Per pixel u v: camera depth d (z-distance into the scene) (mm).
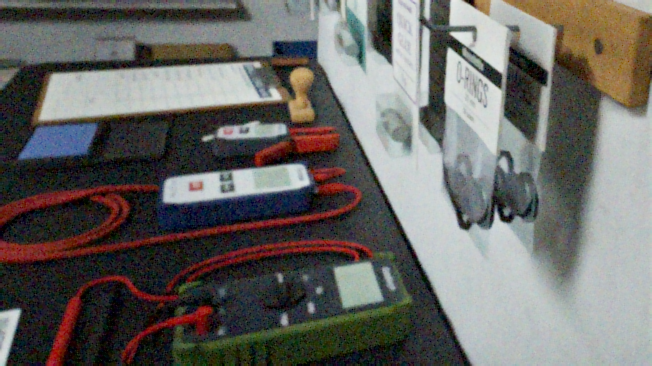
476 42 331
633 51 297
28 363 464
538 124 323
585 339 363
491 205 320
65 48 2936
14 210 641
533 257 421
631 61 298
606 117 341
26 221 633
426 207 637
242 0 3229
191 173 761
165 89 1003
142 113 906
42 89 954
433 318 555
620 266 330
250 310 490
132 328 508
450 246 572
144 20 3053
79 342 488
